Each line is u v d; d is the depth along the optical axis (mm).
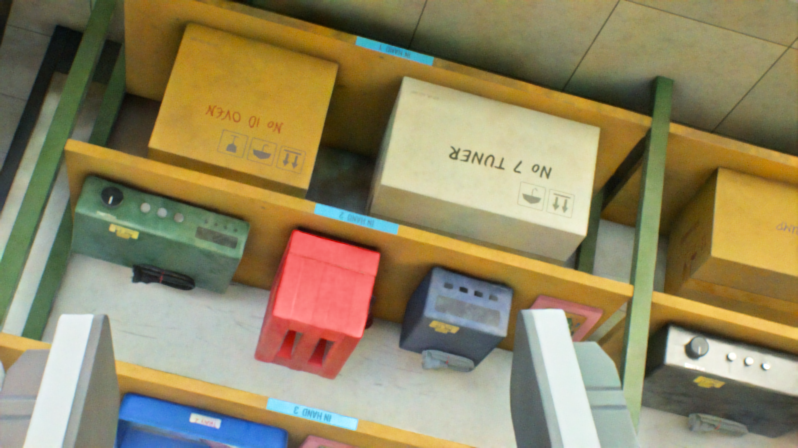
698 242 2408
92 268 2410
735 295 2442
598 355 186
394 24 2377
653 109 2330
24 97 2931
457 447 1979
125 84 2547
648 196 2247
